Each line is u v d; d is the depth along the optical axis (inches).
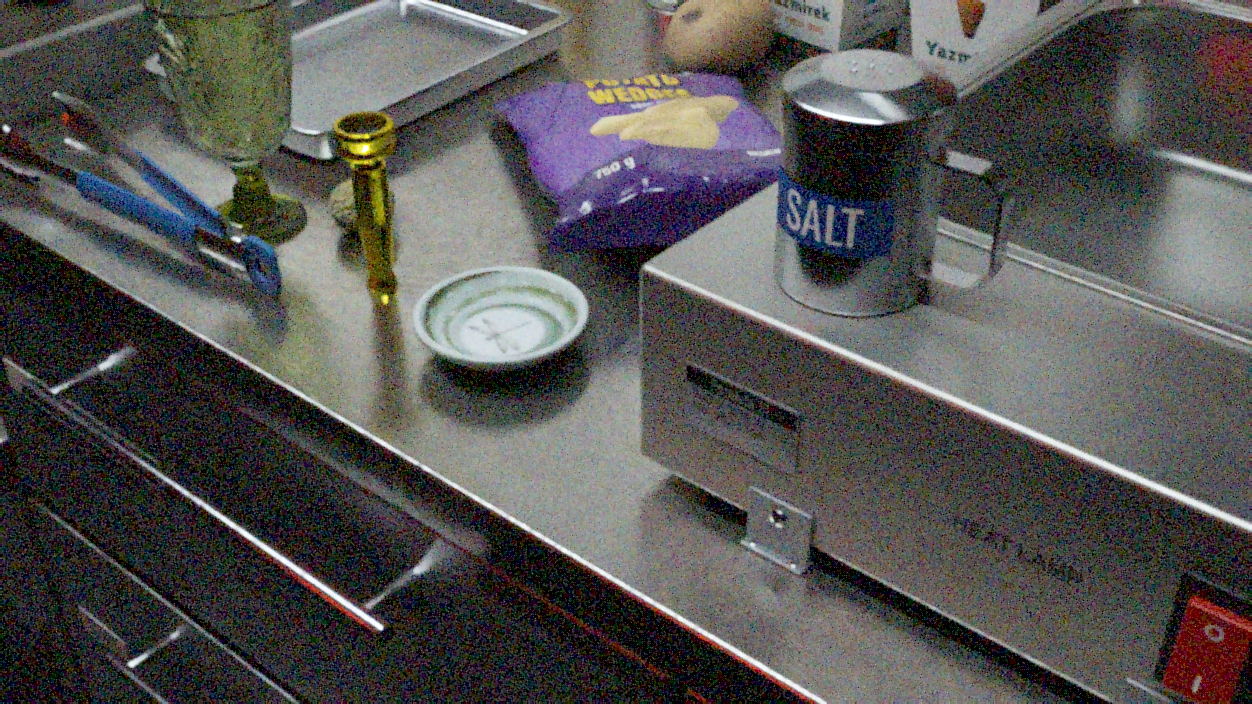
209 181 38.34
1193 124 35.95
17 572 49.80
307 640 36.09
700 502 27.50
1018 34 33.73
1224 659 20.47
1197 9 34.84
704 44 42.13
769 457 25.30
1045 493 21.65
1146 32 35.31
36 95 41.62
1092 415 21.71
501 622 29.29
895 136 22.00
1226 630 20.24
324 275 34.38
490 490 27.84
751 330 24.24
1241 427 21.43
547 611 27.92
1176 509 20.24
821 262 23.53
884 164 22.31
